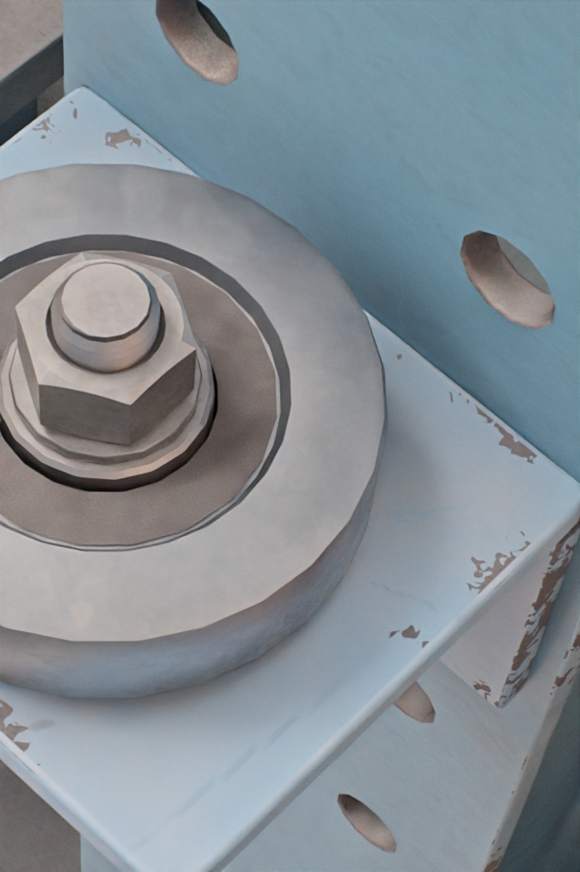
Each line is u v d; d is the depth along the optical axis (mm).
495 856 708
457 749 668
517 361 512
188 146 553
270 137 524
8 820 1698
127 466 479
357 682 499
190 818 484
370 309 542
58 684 480
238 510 478
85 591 468
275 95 512
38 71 1086
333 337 498
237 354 497
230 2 500
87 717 492
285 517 478
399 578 511
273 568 472
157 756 489
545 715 616
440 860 732
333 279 504
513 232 481
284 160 526
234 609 468
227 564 472
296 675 499
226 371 495
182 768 488
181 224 509
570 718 1199
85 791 485
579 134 445
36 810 1702
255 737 492
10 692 494
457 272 506
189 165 559
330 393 491
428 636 505
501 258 507
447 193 489
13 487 480
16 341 490
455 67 459
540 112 449
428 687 655
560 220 467
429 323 528
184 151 556
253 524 476
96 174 513
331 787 758
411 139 485
